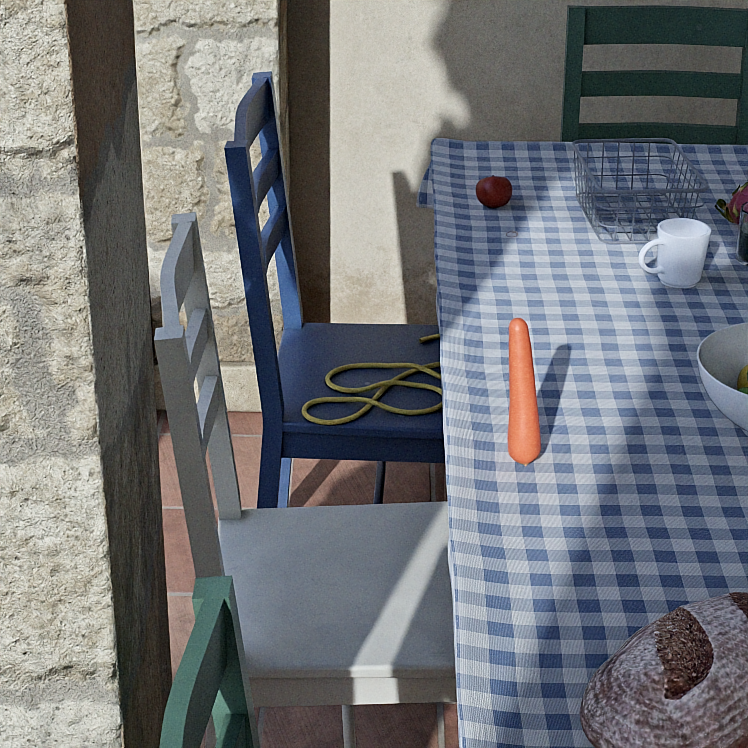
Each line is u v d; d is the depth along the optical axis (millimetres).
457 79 3695
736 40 3346
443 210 2829
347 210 3847
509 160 3079
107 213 1337
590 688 1589
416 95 3714
